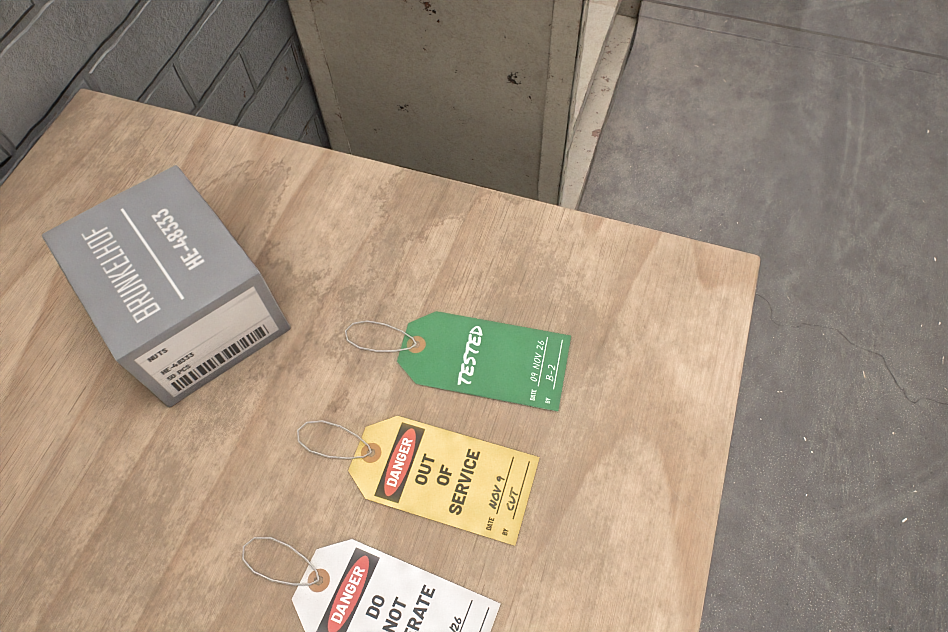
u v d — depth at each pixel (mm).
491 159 1091
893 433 1381
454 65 949
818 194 1664
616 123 1783
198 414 491
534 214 567
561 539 445
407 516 454
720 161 1717
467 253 551
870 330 1490
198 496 463
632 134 1764
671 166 1713
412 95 1025
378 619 424
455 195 578
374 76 1016
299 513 456
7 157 605
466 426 483
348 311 528
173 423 488
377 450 475
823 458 1360
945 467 1347
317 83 1065
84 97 640
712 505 454
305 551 445
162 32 745
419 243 556
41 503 463
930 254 1578
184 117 626
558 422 483
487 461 470
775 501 1322
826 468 1350
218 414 490
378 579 435
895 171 1692
